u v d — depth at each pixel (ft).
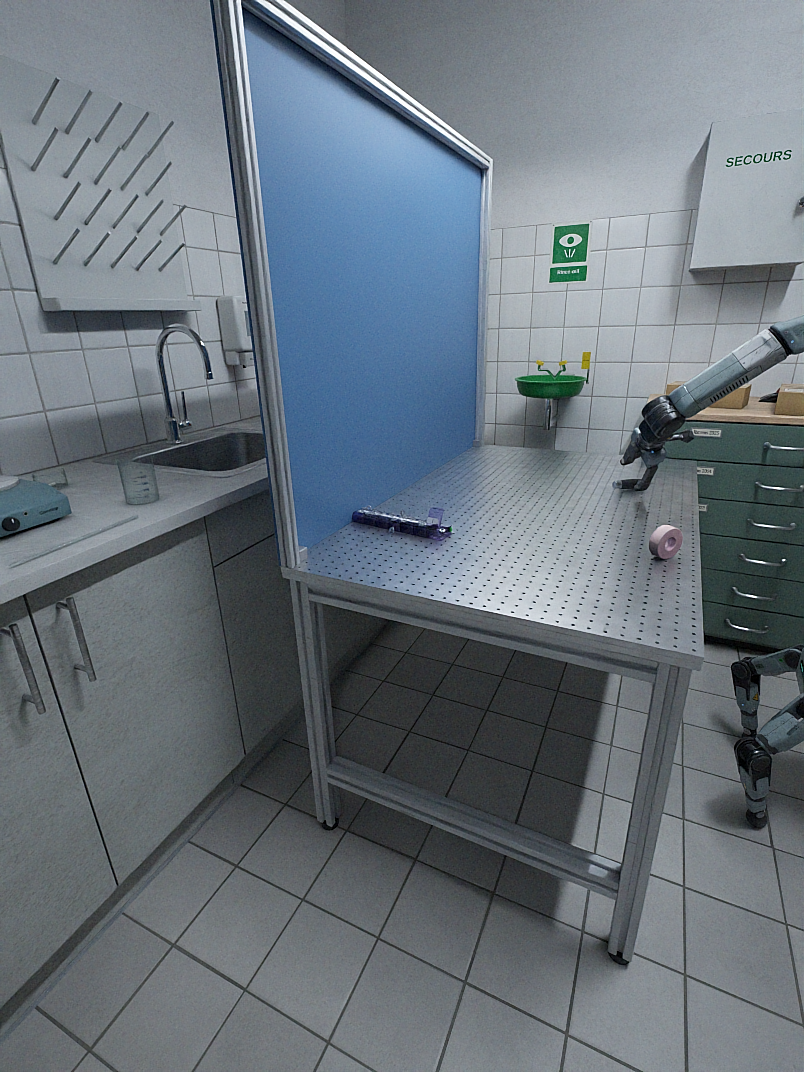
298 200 3.380
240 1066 3.189
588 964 3.636
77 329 4.907
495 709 6.024
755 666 5.120
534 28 6.871
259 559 4.612
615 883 3.411
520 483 5.448
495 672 6.650
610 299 7.537
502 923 3.898
